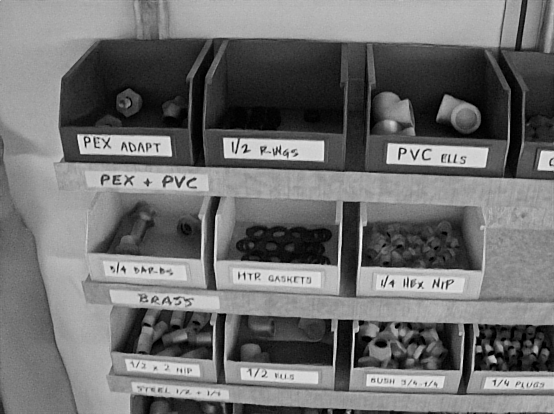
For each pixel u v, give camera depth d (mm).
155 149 747
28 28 881
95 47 826
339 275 832
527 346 1001
